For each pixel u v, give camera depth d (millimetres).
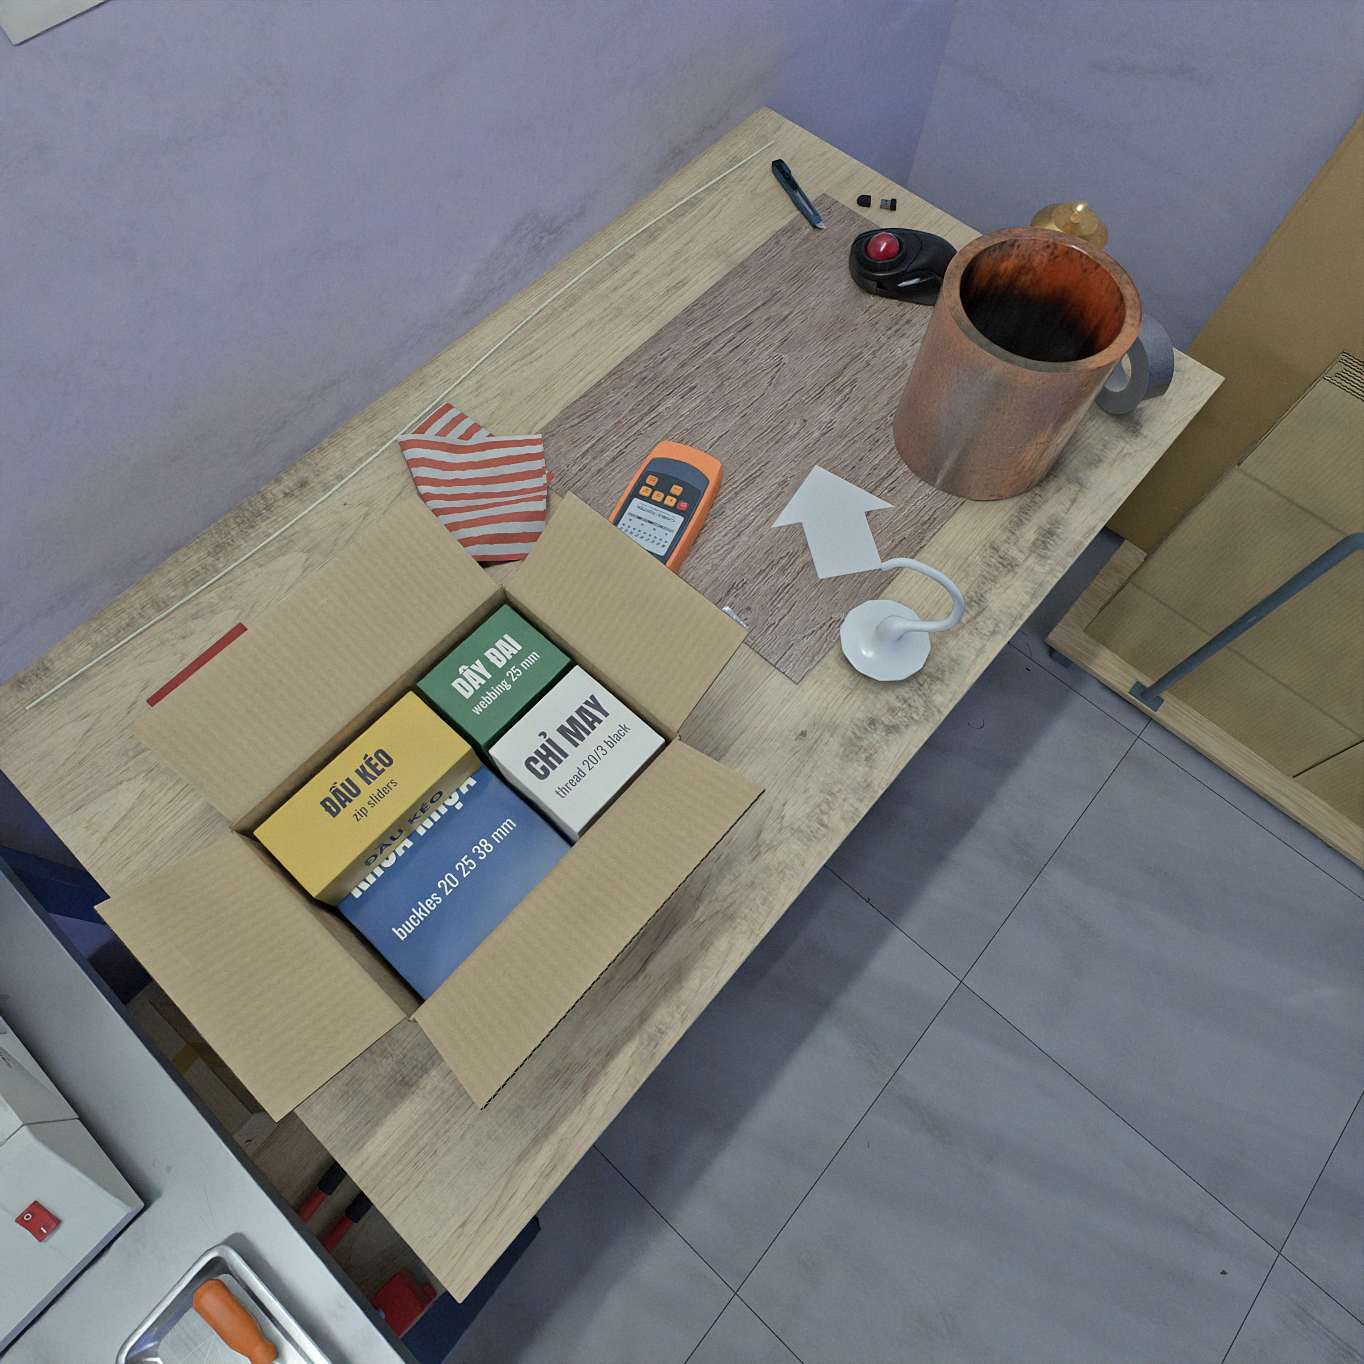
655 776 676
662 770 677
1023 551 926
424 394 994
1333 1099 1453
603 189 1059
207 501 899
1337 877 1598
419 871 712
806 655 870
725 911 775
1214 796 1654
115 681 851
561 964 590
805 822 808
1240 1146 1423
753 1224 1369
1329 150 1223
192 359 786
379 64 746
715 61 1068
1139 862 1602
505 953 616
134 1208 656
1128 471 969
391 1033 732
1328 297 1300
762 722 846
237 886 635
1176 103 1310
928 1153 1412
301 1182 1226
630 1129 1418
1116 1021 1495
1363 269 1250
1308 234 1266
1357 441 1178
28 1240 625
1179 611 1546
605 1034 734
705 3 993
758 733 841
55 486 763
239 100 678
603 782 694
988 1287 1342
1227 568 1429
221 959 595
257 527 921
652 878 609
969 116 1540
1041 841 1615
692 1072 1452
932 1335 1317
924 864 1594
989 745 1686
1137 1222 1379
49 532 786
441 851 719
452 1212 682
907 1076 1456
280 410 897
